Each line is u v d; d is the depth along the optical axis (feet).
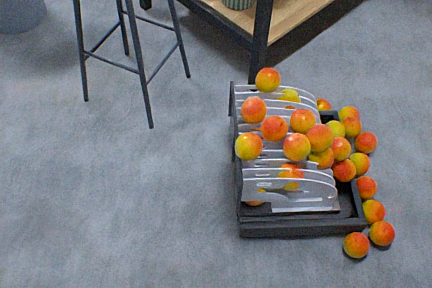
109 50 6.164
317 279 4.405
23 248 4.496
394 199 4.950
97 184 4.945
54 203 4.795
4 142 5.230
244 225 4.429
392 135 5.464
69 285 4.298
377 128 5.519
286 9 5.651
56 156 5.140
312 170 4.310
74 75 5.875
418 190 5.026
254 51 5.280
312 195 4.500
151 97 5.697
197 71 5.985
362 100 5.777
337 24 6.626
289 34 6.467
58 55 6.078
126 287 4.303
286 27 5.453
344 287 4.368
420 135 5.477
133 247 4.537
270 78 4.408
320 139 4.031
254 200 4.309
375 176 5.116
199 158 5.184
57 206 4.775
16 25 6.186
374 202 4.641
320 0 5.777
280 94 4.629
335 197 4.347
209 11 5.588
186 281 4.354
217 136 5.374
